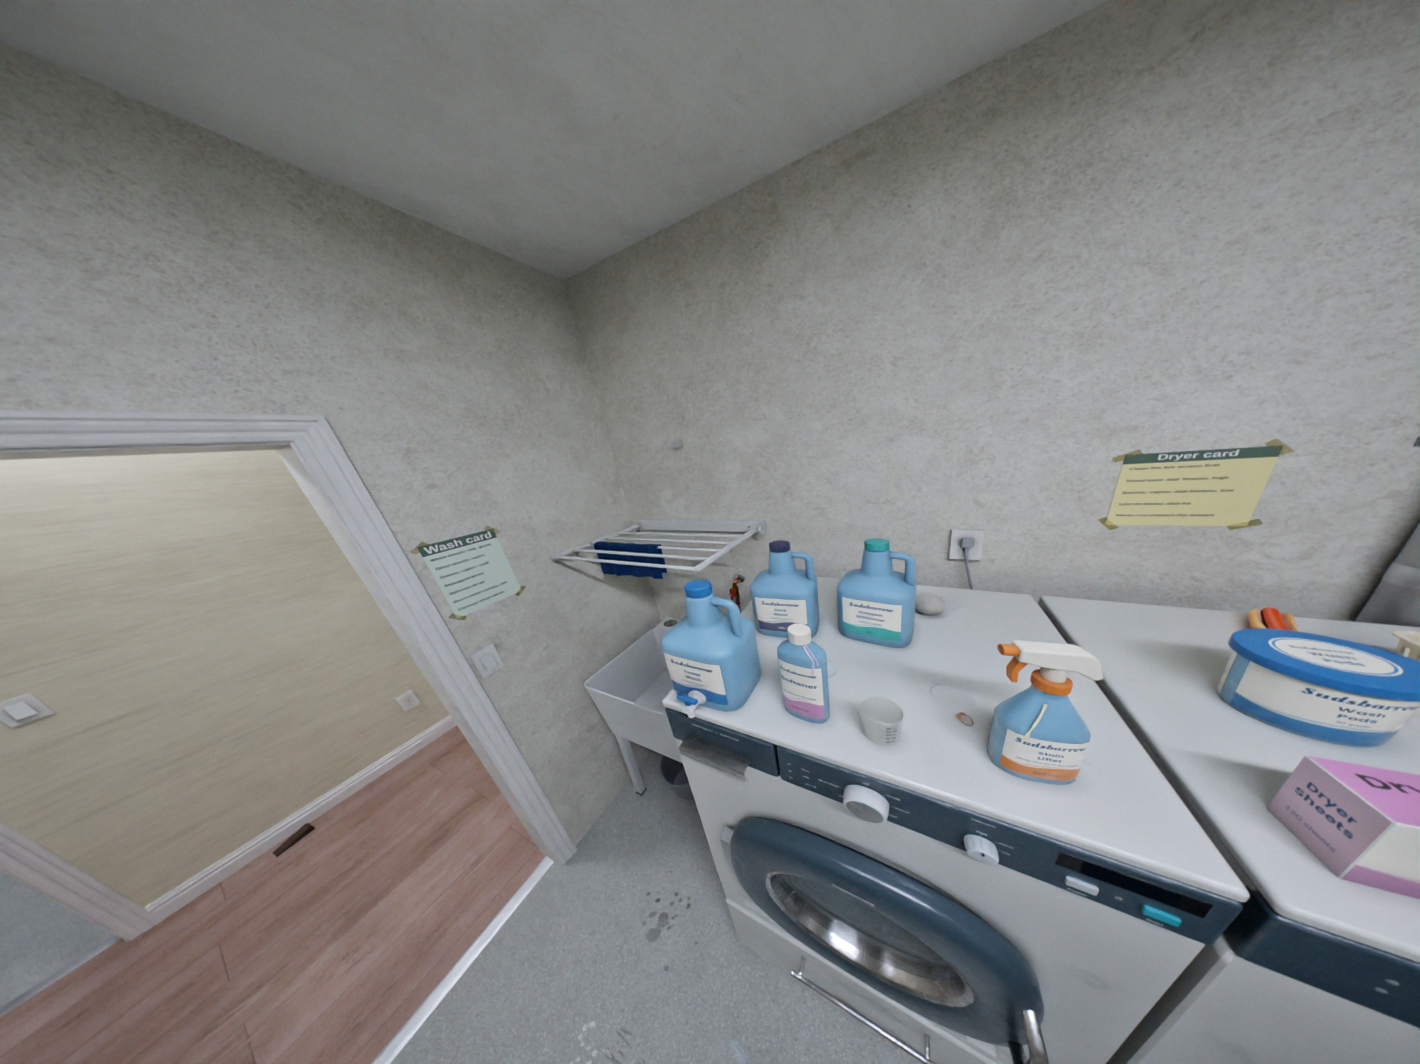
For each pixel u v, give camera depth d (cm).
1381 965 29.2
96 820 117.7
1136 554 83.8
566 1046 90.5
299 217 70.2
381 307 81.5
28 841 107.7
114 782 120.2
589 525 137.7
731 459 122.9
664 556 103.2
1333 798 32.7
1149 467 76.5
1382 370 59.2
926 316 83.1
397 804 164.1
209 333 61.7
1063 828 38.5
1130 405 74.0
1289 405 64.9
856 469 105.0
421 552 89.8
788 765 55.5
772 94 65.7
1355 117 51.6
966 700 57.6
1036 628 74.6
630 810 149.2
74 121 51.2
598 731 145.8
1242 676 49.2
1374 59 49.4
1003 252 73.2
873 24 56.2
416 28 50.4
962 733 51.6
